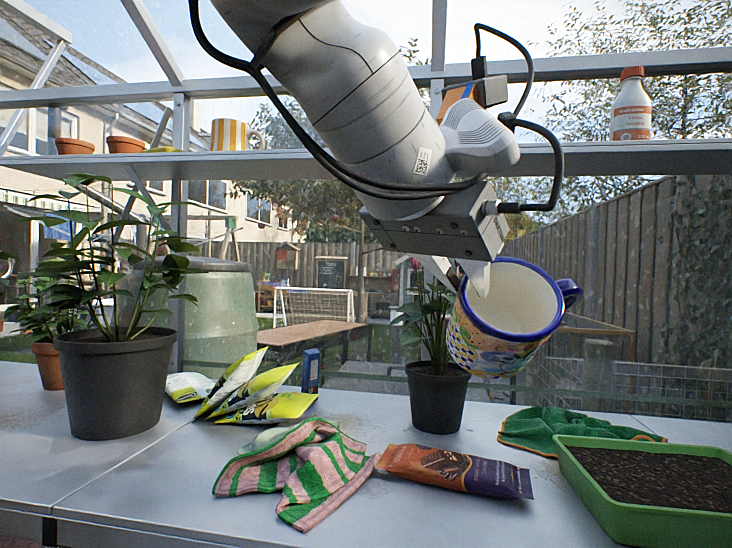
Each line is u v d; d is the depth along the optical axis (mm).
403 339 646
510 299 420
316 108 232
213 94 1007
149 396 650
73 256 656
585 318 3495
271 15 208
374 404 822
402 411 786
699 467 510
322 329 2424
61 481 498
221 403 737
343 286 9605
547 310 371
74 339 685
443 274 377
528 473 523
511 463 582
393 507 464
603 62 824
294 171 867
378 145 242
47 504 450
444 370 718
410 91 238
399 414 769
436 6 769
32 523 451
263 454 521
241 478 509
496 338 332
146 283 620
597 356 934
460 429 704
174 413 738
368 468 530
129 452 580
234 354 1289
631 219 2986
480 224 277
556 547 404
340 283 9617
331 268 9653
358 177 245
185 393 786
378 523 434
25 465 534
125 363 611
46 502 453
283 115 239
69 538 443
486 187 277
